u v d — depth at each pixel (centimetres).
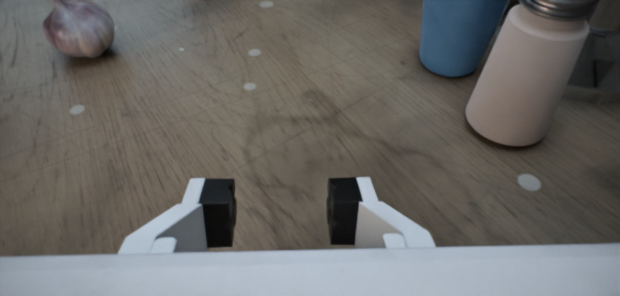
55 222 24.8
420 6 43.4
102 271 9.0
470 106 29.9
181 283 8.8
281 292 8.7
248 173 27.5
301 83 34.2
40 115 31.4
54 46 34.3
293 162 28.2
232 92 33.4
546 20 23.3
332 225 13.8
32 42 38.4
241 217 25.0
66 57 36.7
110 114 31.5
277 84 34.1
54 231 24.3
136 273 9.0
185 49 37.6
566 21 23.0
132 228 24.5
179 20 41.2
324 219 25.0
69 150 28.9
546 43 23.6
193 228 12.6
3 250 23.5
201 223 13.0
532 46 24.0
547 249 10.3
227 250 23.5
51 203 25.7
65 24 33.5
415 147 29.2
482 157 28.5
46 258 9.4
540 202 25.9
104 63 36.1
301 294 8.7
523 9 24.3
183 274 9.0
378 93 33.3
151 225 11.6
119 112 31.6
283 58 36.7
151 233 11.3
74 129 30.3
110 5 43.3
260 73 35.1
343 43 38.4
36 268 9.0
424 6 32.4
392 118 31.3
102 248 23.6
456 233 24.3
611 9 30.2
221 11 42.5
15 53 37.1
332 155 28.6
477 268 9.5
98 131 30.2
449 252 10.0
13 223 24.7
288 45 38.2
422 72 35.3
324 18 41.6
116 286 8.6
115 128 30.4
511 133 27.9
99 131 30.2
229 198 13.1
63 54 37.0
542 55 24.1
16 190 26.4
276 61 36.4
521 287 9.1
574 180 27.2
